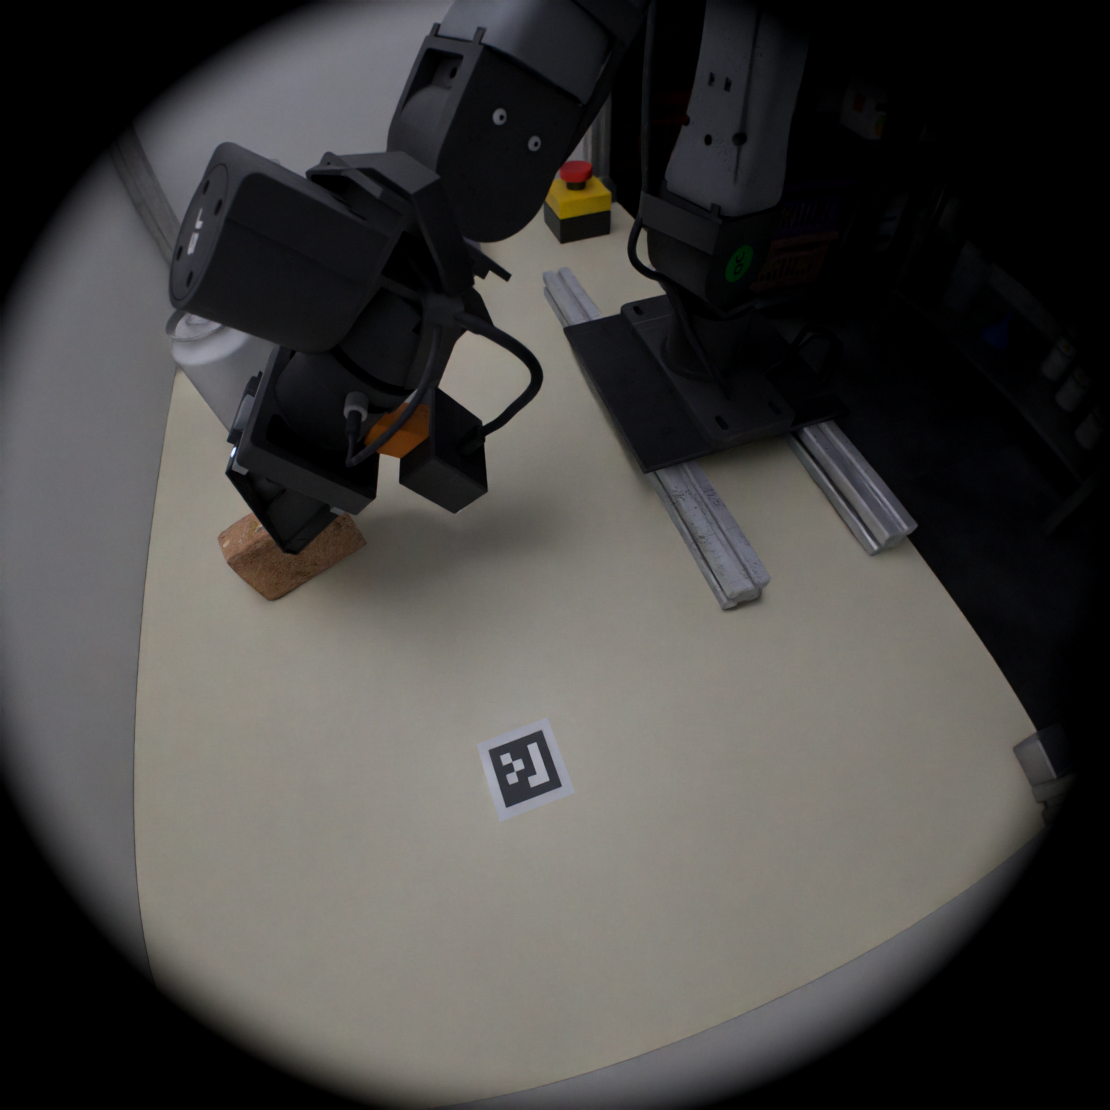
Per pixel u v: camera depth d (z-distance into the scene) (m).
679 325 0.393
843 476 0.377
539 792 0.305
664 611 0.362
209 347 0.306
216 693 0.349
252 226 0.162
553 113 0.197
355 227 0.182
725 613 0.358
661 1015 0.240
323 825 0.301
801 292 1.707
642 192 0.316
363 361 0.238
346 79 0.512
